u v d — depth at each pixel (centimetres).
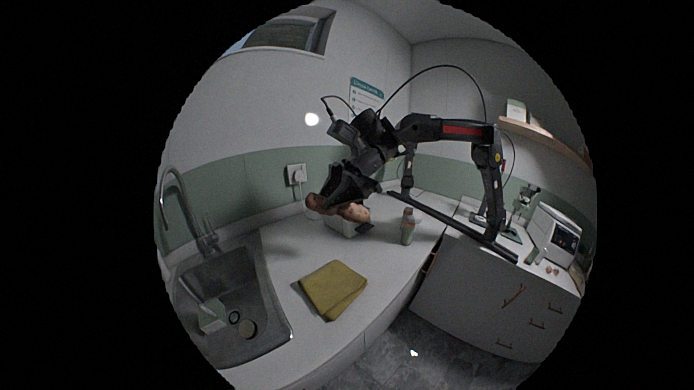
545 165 38.1
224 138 22.7
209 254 22.9
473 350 53.4
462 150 79.7
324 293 24.1
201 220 22.7
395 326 83.0
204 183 21.4
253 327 21.0
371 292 27.0
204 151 17.6
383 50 47.8
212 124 16.0
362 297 25.7
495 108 49.8
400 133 21.8
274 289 23.1
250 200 39.4
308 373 10.2
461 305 55.2
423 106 84.5
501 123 45.3
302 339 15.3
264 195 43.8
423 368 50.3
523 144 46.2
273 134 37.5
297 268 30.4
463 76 51.8
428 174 105.4
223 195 29.4
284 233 43.3
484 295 44.7
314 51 32.5
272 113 33.0
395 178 116.6
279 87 28.8
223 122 19.5
